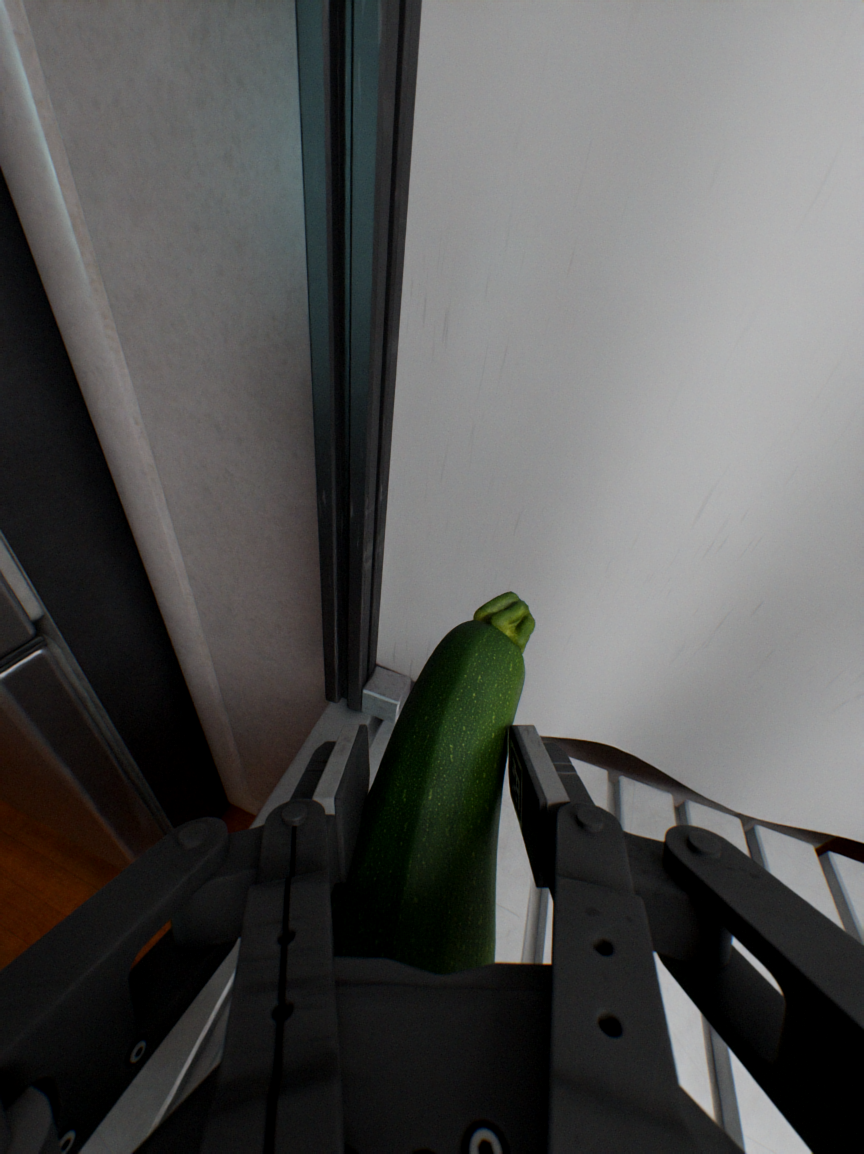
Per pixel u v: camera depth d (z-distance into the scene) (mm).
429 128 165
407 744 123
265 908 61
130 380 398
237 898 80
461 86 155
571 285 170
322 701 588
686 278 154
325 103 135
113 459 459
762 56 123
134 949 65
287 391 345
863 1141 50
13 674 467
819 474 185
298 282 295
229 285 314
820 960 57
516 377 197
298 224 276
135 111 274
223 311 327
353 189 145
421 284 195
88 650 543
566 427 198
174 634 623
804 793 266
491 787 118
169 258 320
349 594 256
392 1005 54
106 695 590
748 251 146
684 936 75
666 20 127
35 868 916
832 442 177
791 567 208
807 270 147
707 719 272
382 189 145
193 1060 184
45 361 407
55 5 258
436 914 96
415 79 144
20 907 862
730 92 128
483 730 124
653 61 132
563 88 144
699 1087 190
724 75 127
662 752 304
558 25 137
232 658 613
